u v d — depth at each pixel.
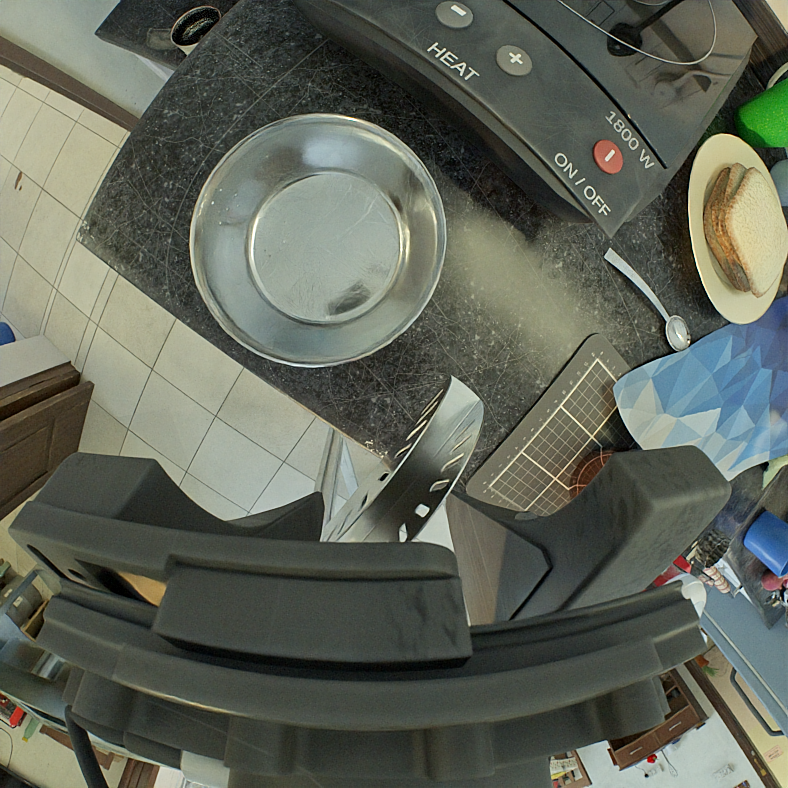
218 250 0.183
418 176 0.165
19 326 0.965
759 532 0.338
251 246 0.211
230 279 0.195
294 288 0.223
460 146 0.200
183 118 0.178
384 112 0.190
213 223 0.172
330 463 0.820
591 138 0.147
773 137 0.148
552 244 0.224
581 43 0.124
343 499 1.278
